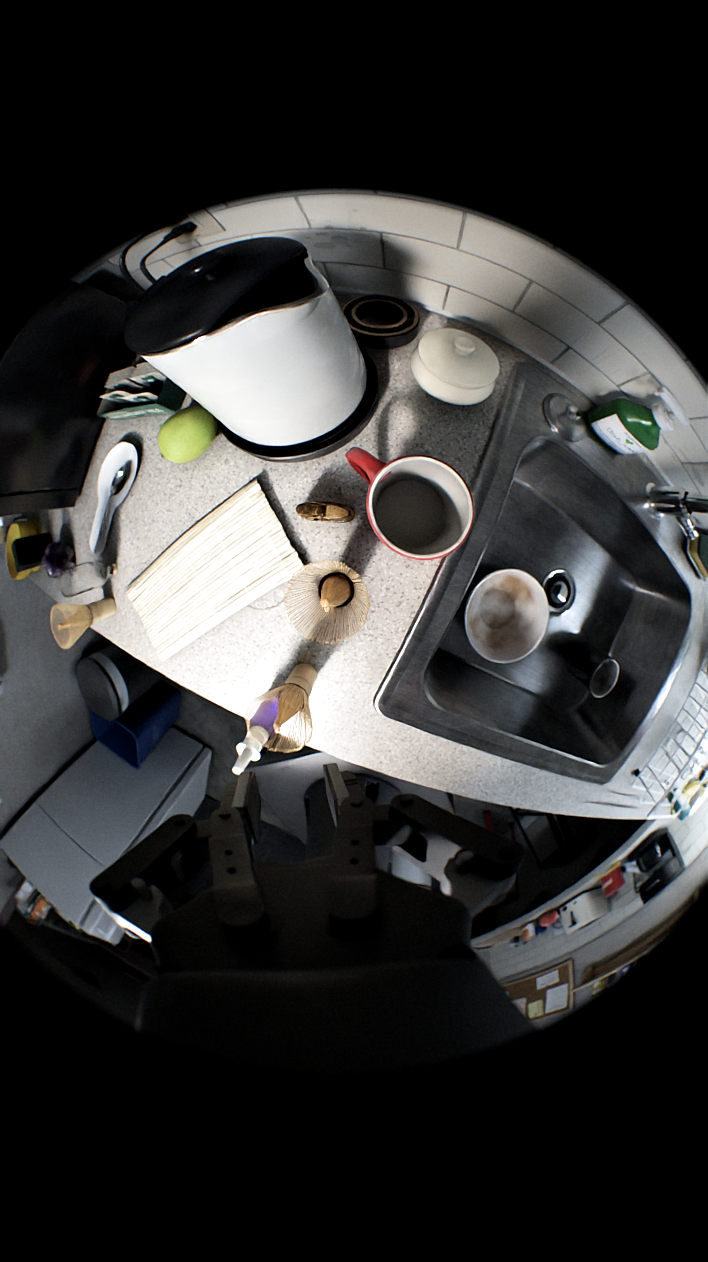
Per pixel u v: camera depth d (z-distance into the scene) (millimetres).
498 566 458
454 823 84
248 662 372
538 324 123
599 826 895
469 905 51
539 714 449
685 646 256
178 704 1547
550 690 511
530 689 517
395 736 378
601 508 294
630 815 395
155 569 339
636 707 345
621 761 345
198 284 54
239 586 333
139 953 2412
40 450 189
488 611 477
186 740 1572
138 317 62
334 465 286
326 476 291
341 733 387
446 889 65
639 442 145
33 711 736
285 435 228
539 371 194
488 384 179
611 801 381
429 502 279
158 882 62
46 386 123
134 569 355
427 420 254
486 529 282
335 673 360
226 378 124
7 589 507
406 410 254
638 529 253
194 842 87
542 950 558
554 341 135
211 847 72
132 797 1065
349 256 112
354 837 79
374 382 230
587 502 311
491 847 67
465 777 388
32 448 172
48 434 186
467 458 262
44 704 807
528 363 194
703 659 249
